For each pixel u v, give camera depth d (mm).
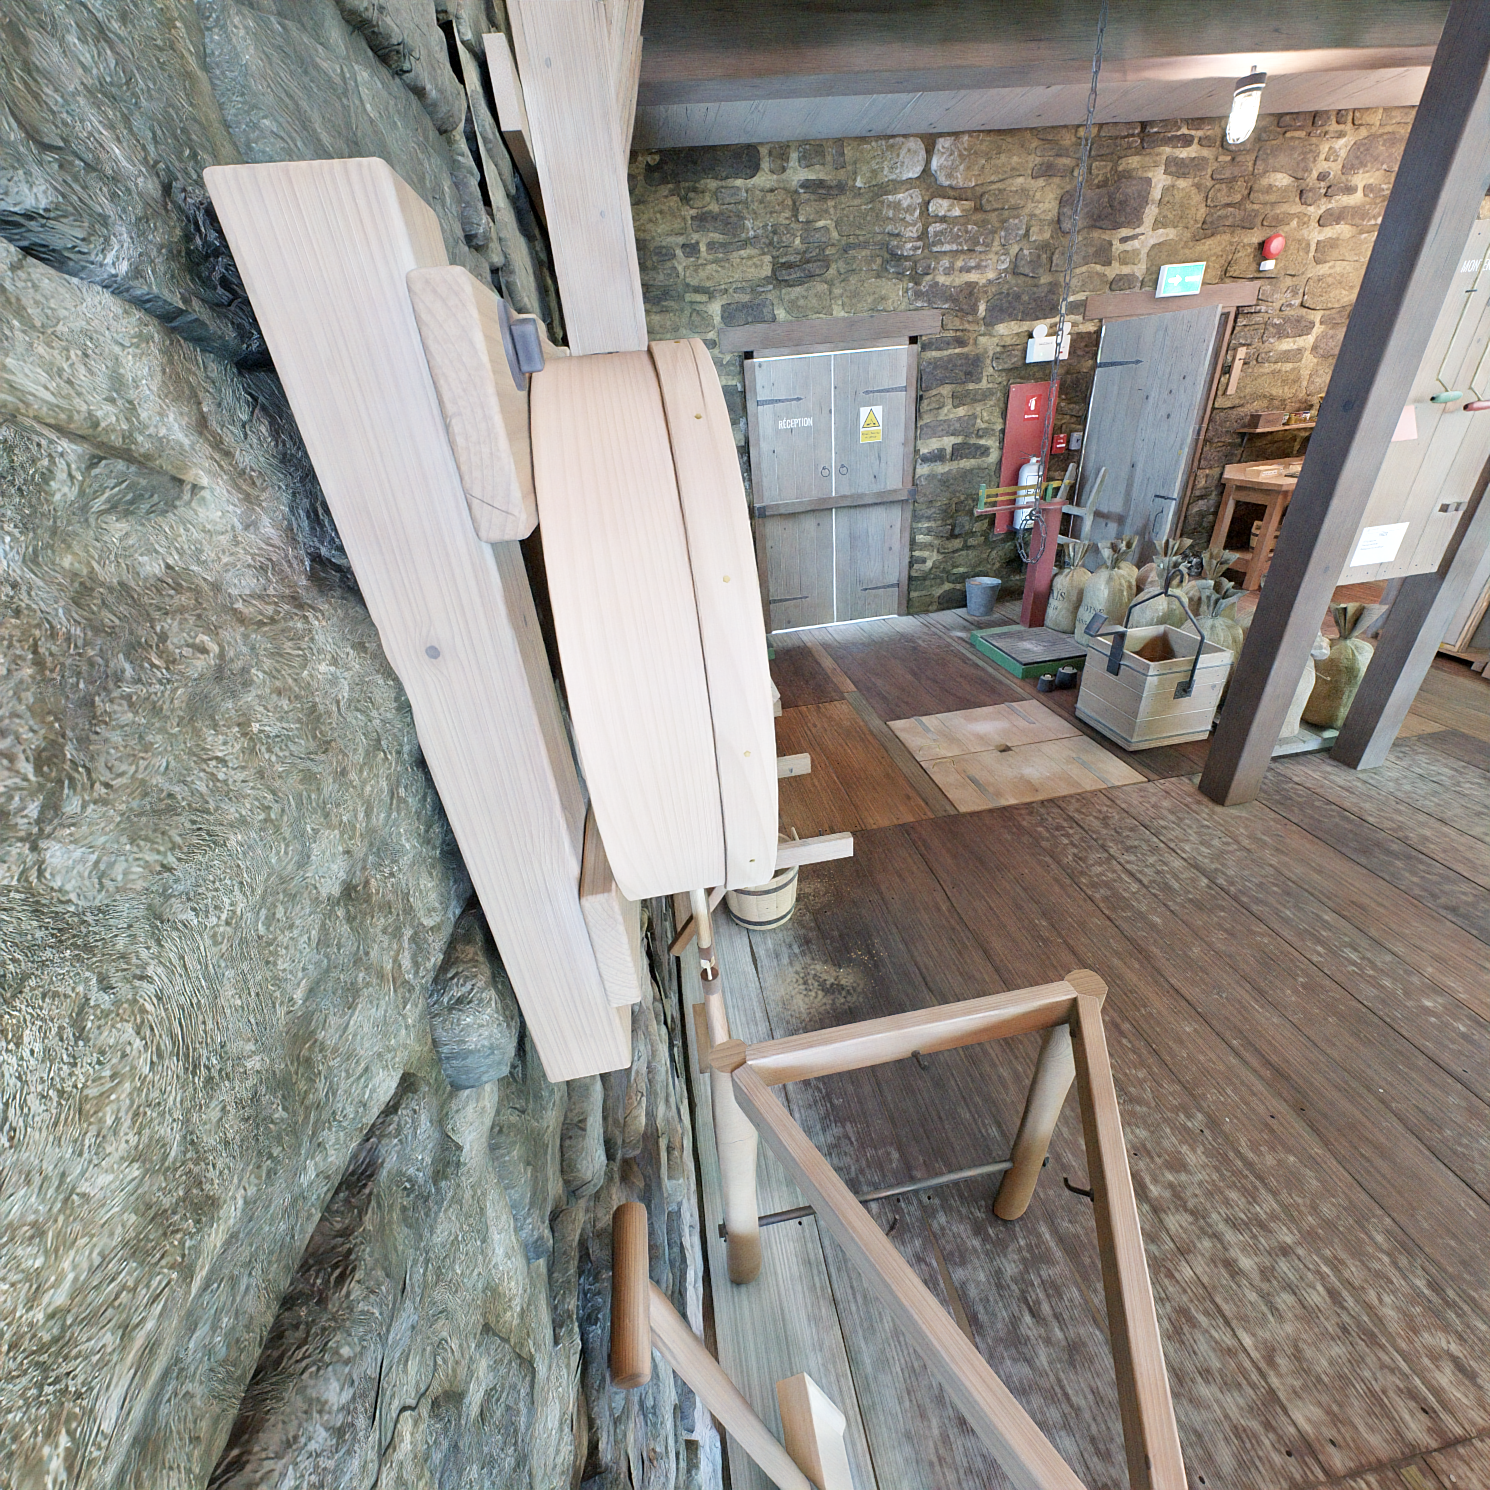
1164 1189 1584
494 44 867
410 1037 297
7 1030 116
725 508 273
